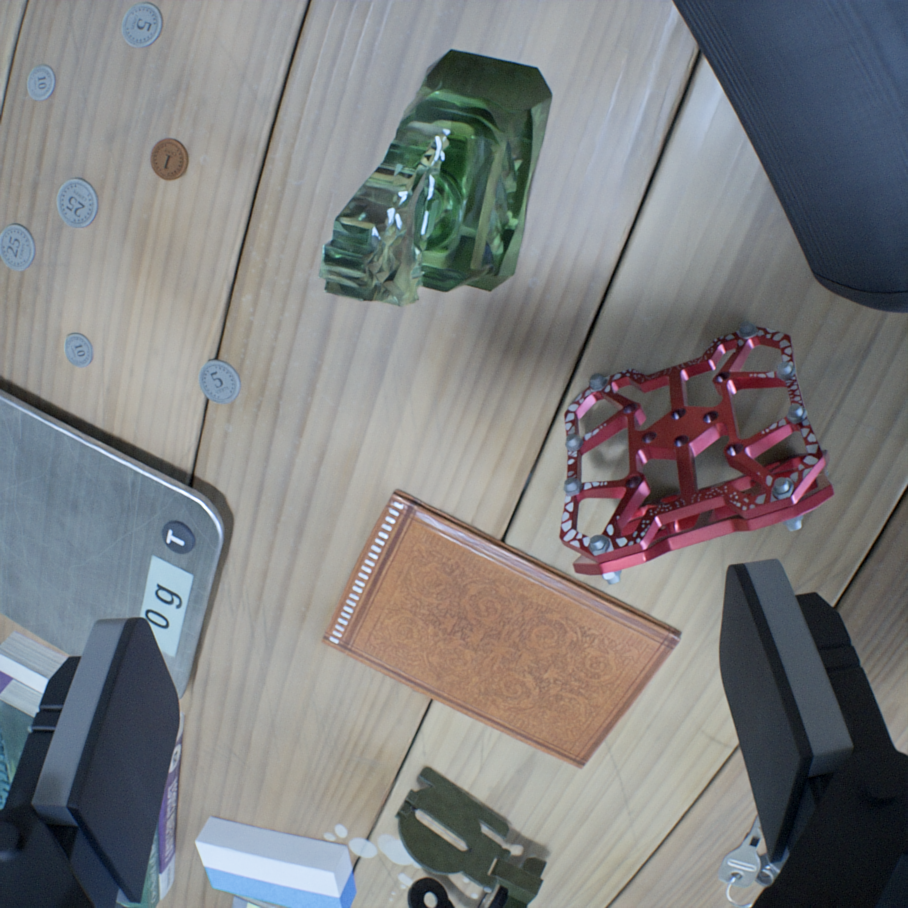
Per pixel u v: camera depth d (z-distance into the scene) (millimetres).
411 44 342
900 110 206
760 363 361
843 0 197
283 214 388
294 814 556
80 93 386
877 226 229
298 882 550
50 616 512
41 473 465
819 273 282
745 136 324
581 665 439
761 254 342
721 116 323
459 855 475
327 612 475
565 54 329
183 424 449
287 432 434
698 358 356
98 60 376
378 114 358
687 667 432
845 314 342
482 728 482
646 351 372
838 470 370
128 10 360
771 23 214
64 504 470
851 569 387
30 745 114
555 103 338
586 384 385
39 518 480
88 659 122
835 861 81
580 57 328
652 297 362
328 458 434
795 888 79
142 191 400
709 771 457
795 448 372
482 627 445
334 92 358
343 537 452
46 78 385
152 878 582
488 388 398
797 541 389
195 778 568
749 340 349
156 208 402
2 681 550
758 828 463
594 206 352
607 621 425
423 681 469
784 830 102
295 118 367
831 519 380
